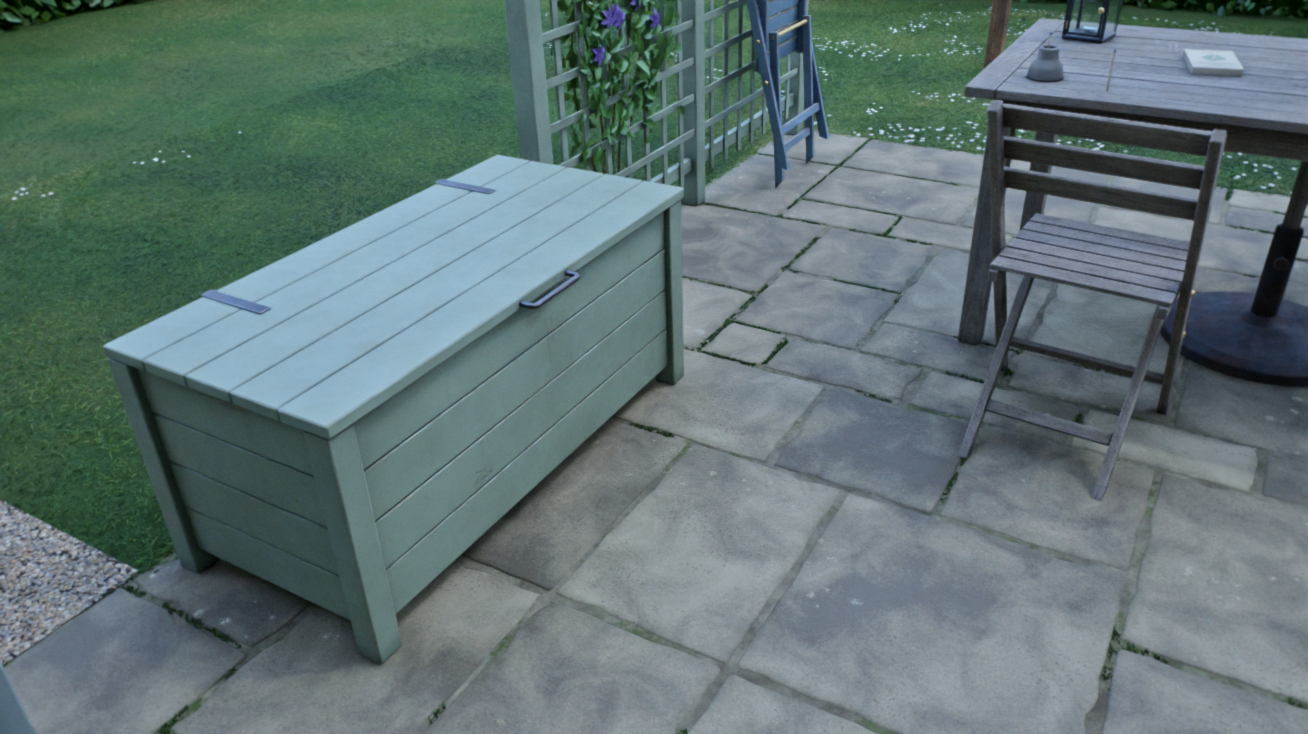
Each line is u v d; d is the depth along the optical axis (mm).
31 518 2330
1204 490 2281
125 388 1918
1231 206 3706
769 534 2196
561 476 2402
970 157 4242
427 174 4272
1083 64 2664
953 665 1862
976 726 1743
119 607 2065
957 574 2070
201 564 2140
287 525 1877
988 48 5377
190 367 1801
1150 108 2332
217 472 1923
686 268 3384
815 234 3599
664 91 3460
